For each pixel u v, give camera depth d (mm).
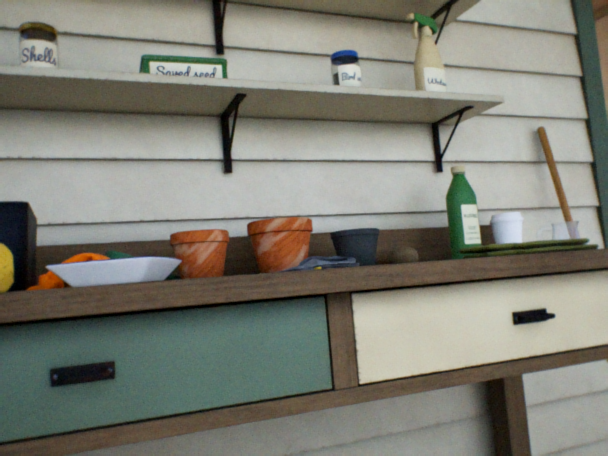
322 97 1362
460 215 1488
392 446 1533
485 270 916
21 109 1278
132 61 1383
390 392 876
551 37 1933
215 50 1472
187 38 1434
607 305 1070
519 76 1859
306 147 1529
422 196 1653
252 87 1257
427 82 1527
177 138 1400
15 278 881
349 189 1567
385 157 1616
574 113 1918
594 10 3530
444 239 1629
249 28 1507
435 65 1544
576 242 1144
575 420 1778
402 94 1406
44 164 1286
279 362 815
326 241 1488
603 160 1932
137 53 1392
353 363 858
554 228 1835
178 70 1241
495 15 1836
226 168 1428
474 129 1760
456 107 1539
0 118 1258
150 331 753
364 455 1499
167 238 1368
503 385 1567
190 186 1402
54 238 1275
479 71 1798
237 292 758
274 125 1506
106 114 1347
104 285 697
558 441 1738
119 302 700
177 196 1384
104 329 732
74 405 709
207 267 1161
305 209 1505
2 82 1109
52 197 1278
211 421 769
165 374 754
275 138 1500
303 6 1546
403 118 1604
